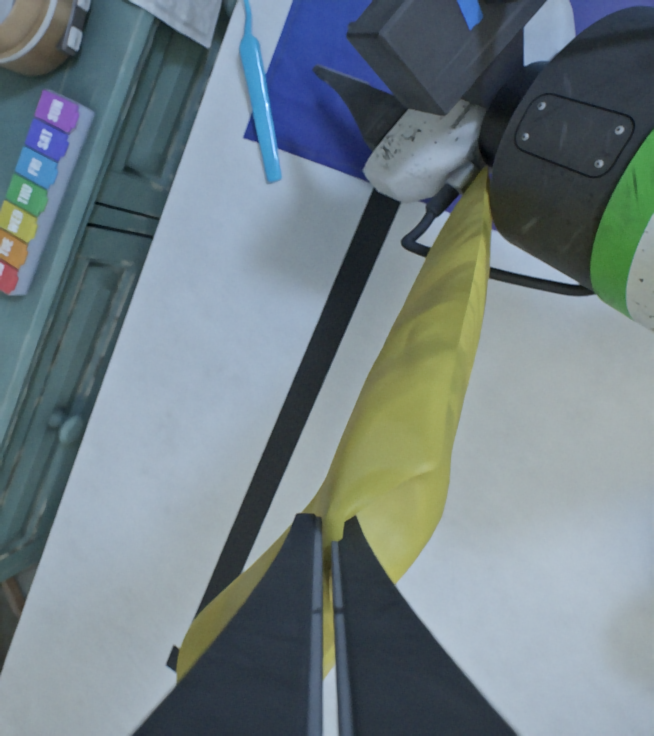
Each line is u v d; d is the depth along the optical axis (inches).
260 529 20.10
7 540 29.23
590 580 16.19
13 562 30.28
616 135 7.37
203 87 25.55
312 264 18.93
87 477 22.99
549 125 8.12
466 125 10.63
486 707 2.10
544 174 8.25
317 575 3.26
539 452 16.55
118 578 22.62
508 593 17.05
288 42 18.88
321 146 18.60
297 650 2.50
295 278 19.19
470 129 10.53
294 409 19.41
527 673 16.95
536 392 16.51
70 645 23.74
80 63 20.49
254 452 20.07
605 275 7.93
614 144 7.38
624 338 15.60
